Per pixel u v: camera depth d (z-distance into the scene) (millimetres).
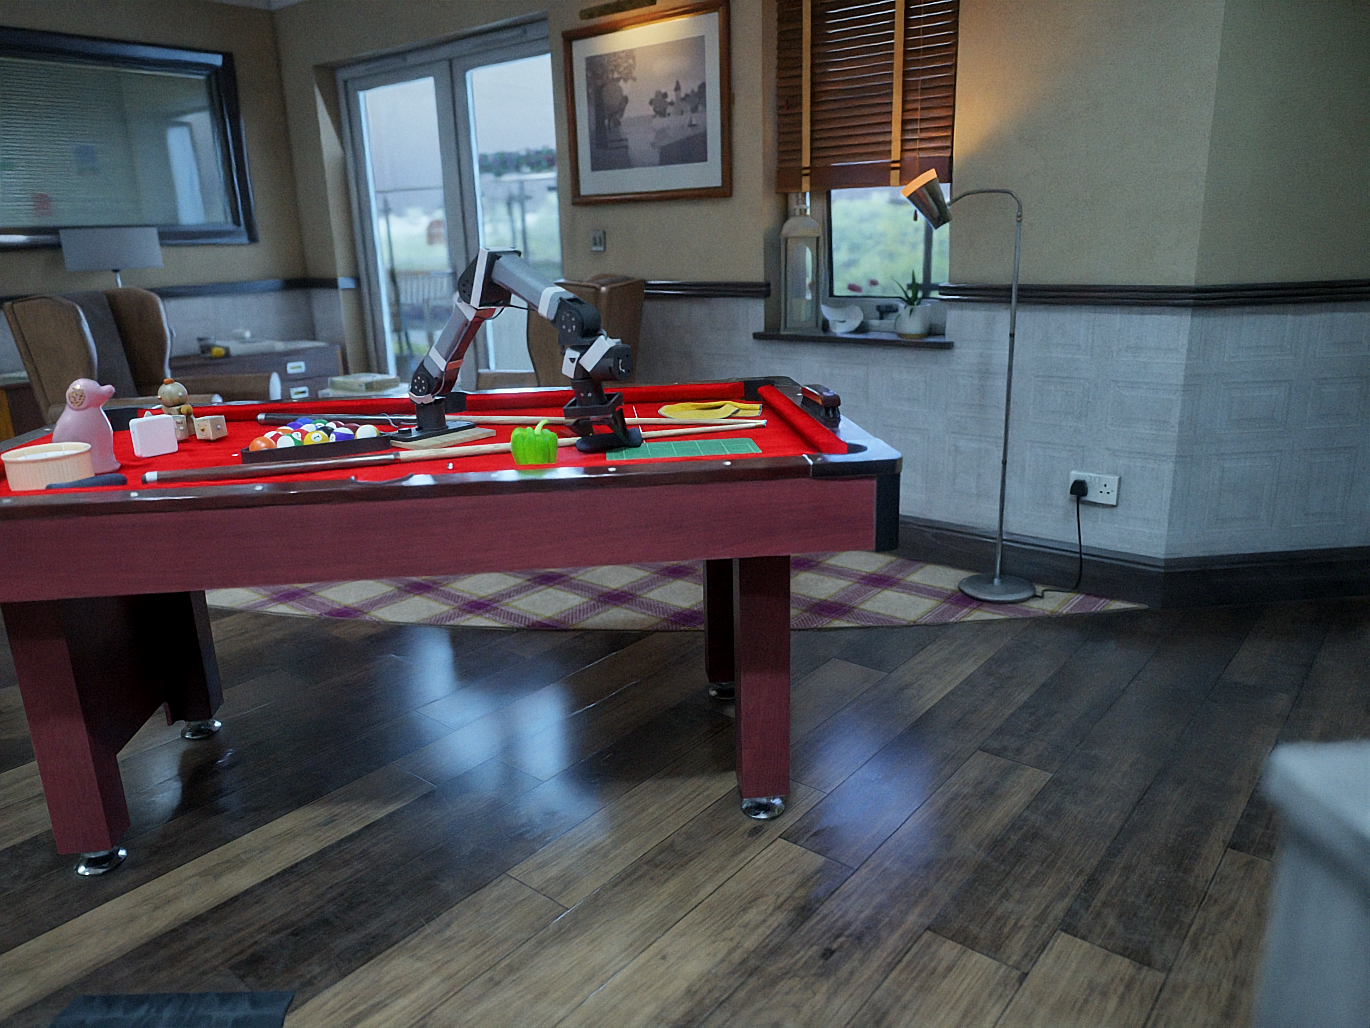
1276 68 2674
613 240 4172
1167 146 2778
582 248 4297
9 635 1780
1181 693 2522
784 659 1941
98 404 1895
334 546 1609
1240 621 2955
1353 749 526
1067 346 3080
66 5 4608
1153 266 2872
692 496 1644
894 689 2594
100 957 1706
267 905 1826
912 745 2313
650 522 1650
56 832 1893
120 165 4953
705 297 3933
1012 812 2039
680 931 1724
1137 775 2159
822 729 2400
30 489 1732
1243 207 2769
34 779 2288
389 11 4743
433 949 1699
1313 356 2910
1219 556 3052
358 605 3298
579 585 3419
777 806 2055
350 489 1582
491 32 4533
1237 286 2808
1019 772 2186
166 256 5117
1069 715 2429
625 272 4171
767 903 1788
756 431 2110
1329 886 496
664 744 2353
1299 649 2753
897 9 3208
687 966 1641
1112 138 2863
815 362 3677
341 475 1665
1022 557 3315
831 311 3760
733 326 3879
